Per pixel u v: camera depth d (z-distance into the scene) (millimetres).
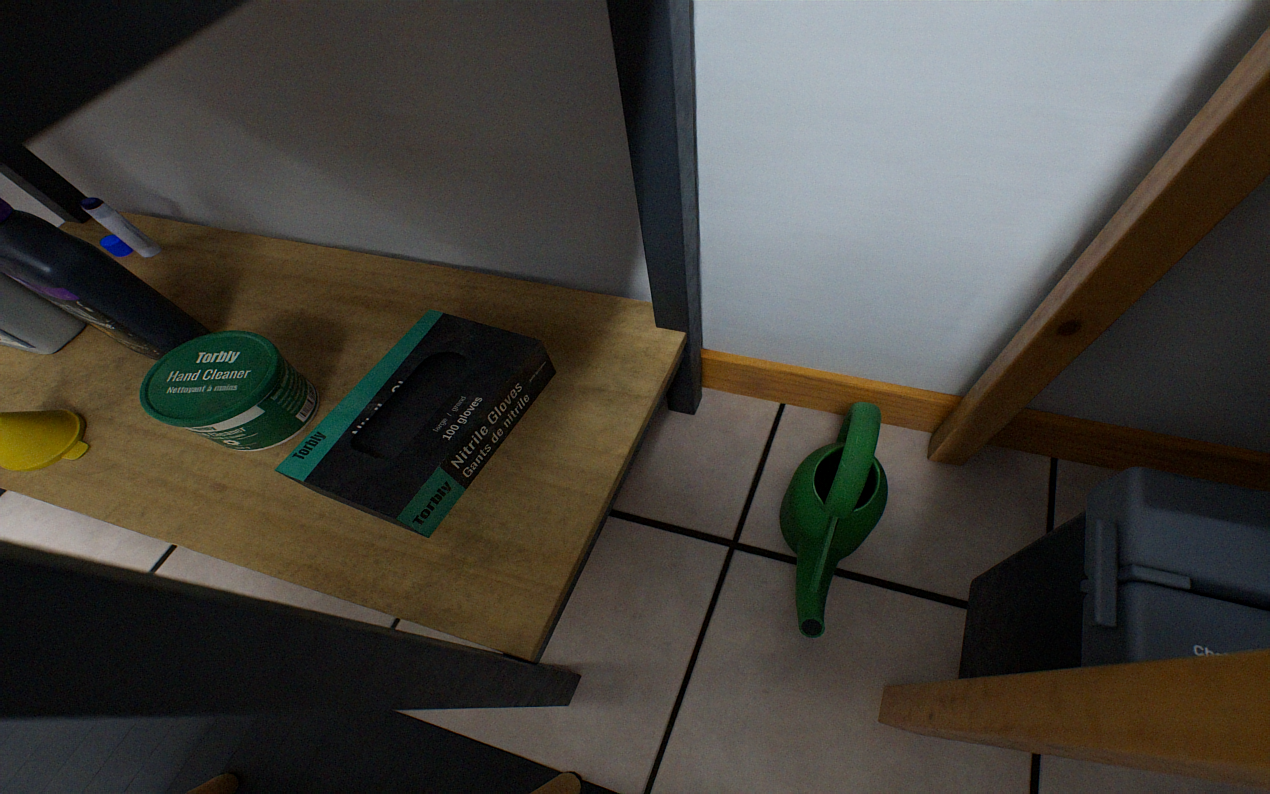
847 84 419
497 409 555
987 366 654
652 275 574
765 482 770
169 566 771
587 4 421
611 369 628
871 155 464
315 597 733
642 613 691
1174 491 396
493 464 576
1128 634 356
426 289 717
